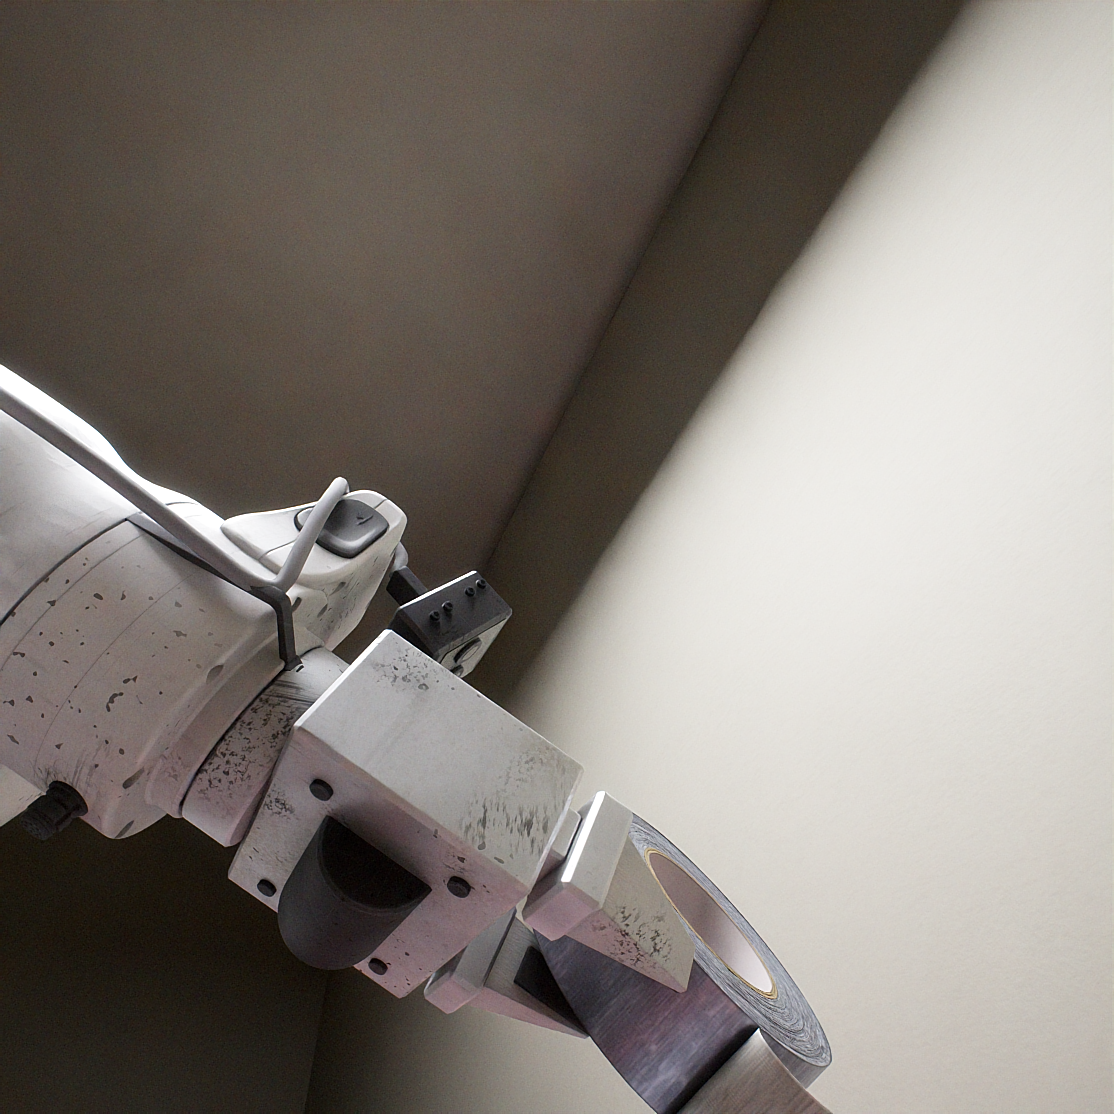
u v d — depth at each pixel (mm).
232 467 1760
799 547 707
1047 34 576
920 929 478
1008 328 537
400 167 1288
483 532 1953
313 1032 2754
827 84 896
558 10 1133
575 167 1299
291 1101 2593
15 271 1395
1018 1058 401
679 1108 200
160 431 1676
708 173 1204
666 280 1263
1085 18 544
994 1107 406
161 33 1135
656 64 1190
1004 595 483
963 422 554
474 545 1988
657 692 905
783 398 805
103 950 2660
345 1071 2094
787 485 754
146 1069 2492
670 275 1250
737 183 1080
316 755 169
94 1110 2374
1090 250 489
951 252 614
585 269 1436
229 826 186
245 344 1525
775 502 767
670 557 968
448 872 175
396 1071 1584
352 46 1156
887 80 773
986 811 455
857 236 751
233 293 1444
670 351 1159
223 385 1594
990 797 455
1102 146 501
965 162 627
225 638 179
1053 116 548
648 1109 703
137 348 1522
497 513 1904
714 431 942
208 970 2749
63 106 1201
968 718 484
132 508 191
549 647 1347
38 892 2695
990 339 550
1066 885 400
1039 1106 385
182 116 1218
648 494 1093
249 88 1192
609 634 1096
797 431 762
